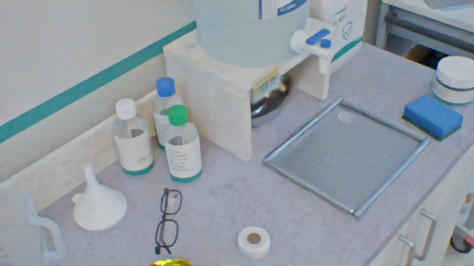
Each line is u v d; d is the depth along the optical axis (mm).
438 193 1074
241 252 846
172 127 944
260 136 1060
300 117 1100
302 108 1122
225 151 1031
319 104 1130
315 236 872
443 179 1053
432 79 1183
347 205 898
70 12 850
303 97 1150
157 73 1055
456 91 1085
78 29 874
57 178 929
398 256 1046
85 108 956
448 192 1144
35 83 857
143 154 949
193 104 1029
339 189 942
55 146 942
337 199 909
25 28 804
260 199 936
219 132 1016
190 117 1062
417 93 1147
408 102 1125
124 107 896
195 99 1015
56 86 890
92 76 937
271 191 949
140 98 1049
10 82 823
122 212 913
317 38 890
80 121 960
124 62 979
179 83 1025
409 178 962
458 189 1214
